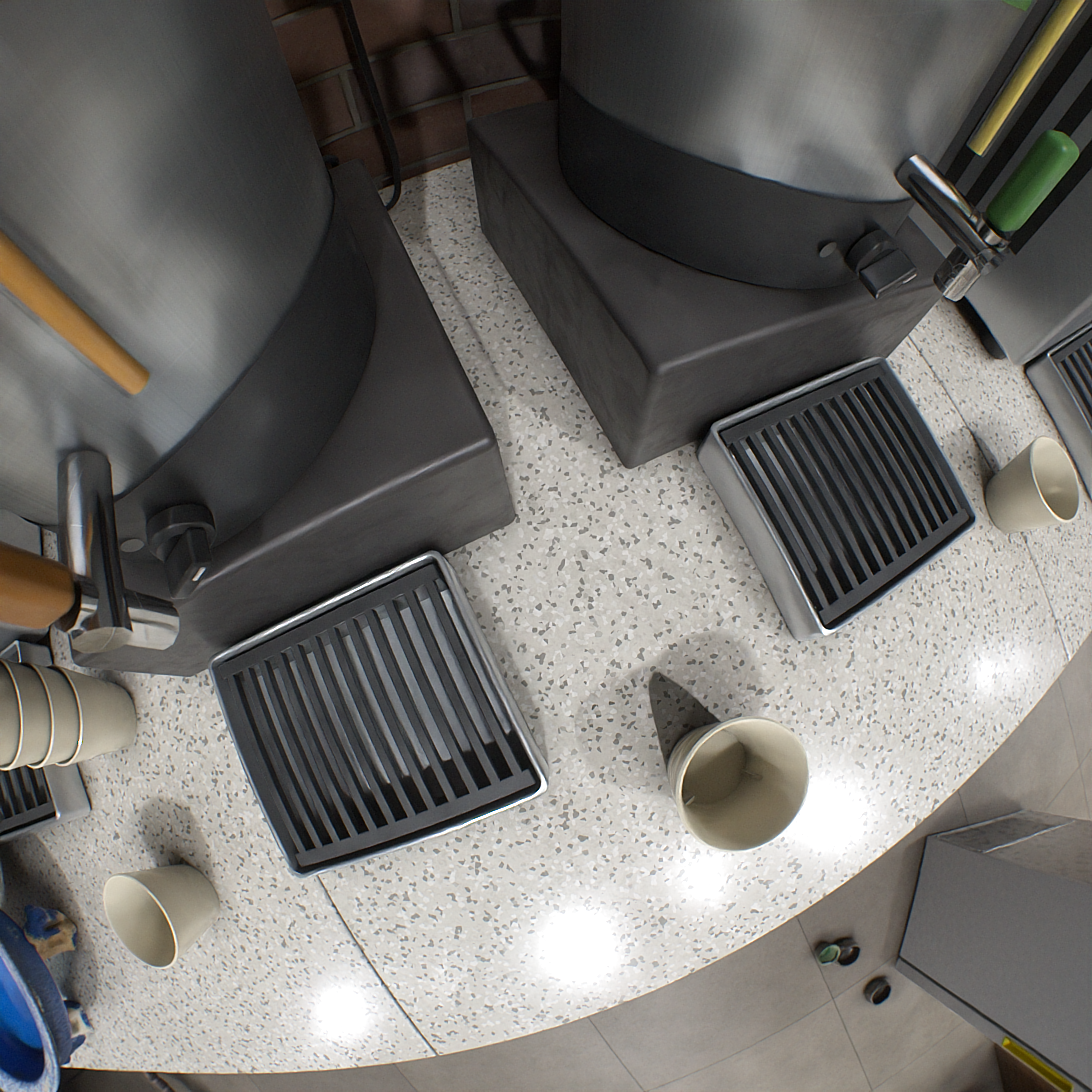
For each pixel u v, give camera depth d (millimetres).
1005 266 320
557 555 353
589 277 262
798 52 119
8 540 296
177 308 117
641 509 361
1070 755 1089
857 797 307
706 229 228
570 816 309
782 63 127
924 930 898
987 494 362
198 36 67
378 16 275
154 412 133
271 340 164
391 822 269
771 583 336
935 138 146
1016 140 229
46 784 256
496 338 397
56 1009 170
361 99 354
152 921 238
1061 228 239
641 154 205
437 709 288
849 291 262
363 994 266
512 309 404
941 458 331
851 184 177
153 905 250
